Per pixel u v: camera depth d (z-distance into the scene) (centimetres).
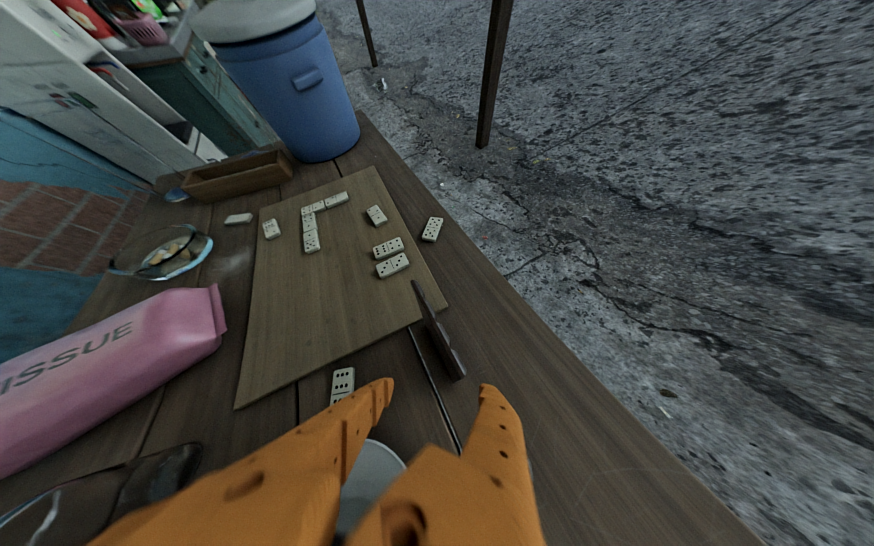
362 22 288.6
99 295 37.1
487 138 161.0
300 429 6.1
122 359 22.7
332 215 37.3
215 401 24.4
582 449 17.0
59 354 24.1
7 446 21.7
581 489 16.2
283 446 5.5
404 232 31.7
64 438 23.7
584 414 18.0
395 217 33.9
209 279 35.3
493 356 21.1
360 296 27.0
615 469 16.4
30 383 22.8
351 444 6.6
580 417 17.9
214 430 22.9
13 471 23.4
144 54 122.8
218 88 154.0
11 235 84.8
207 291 29.9
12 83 97.6
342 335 24.5
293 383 23.7
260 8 34.3
